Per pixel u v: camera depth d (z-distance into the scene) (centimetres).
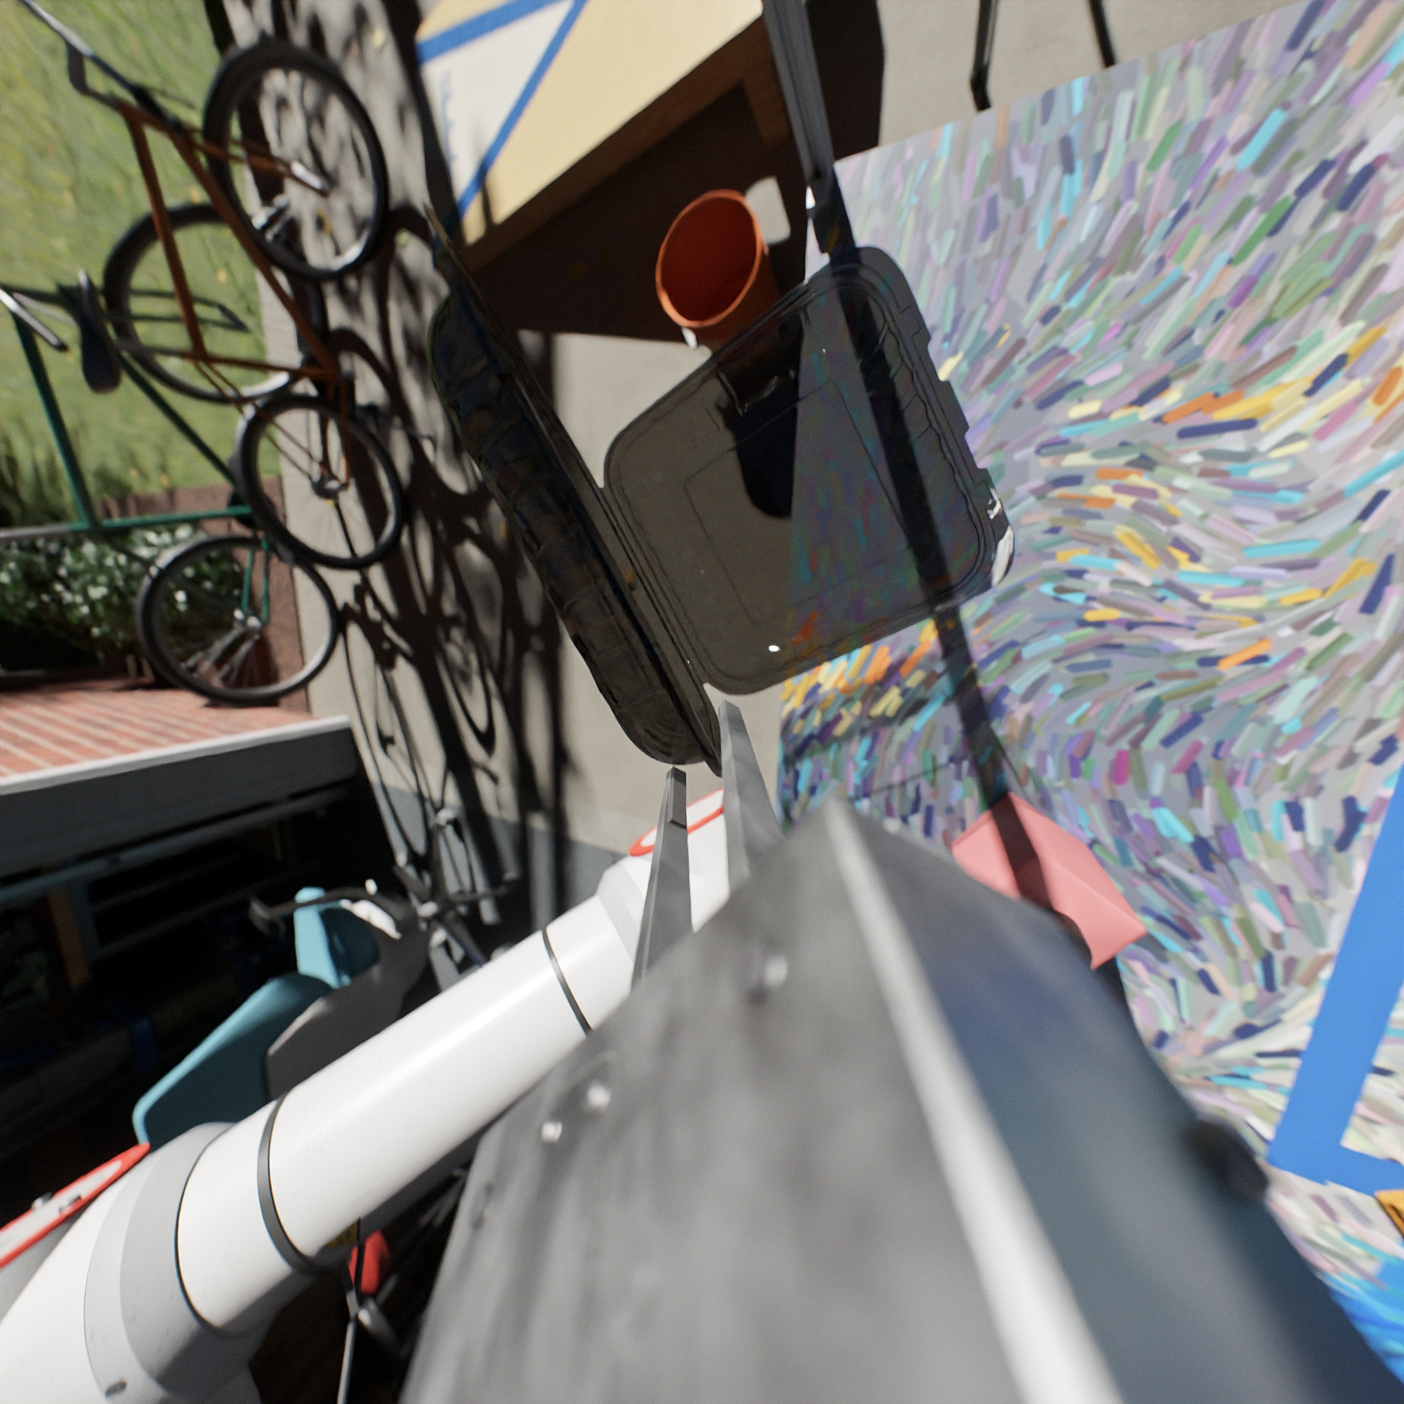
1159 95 32.7
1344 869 35.1
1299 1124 38.6
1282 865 36.5
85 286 104.9
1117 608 38.1
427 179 148.1
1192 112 32.2
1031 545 39.8
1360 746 33.8
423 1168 25.8
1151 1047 5.9
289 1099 27.2
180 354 120.8
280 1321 190.7
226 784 187.2
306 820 260.5
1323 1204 38.8
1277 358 32.4
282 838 233.5
